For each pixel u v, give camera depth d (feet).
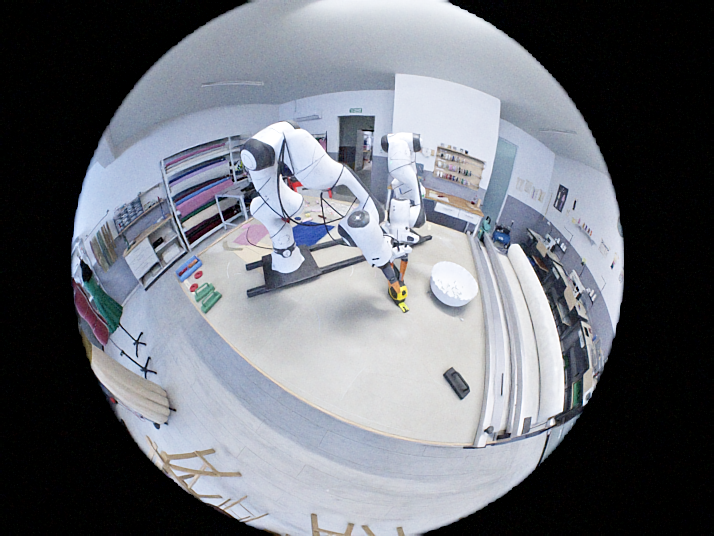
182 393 2.590
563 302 3.915
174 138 4.857
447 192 8.031
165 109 2.283
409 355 1.921
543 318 1.591
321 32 1.718
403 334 2.162
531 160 5.707
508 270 3.248
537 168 5.671
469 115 4.887
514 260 3.166
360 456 2.362
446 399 1.405
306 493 1.279
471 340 1.986
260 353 1.852
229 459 1.554
